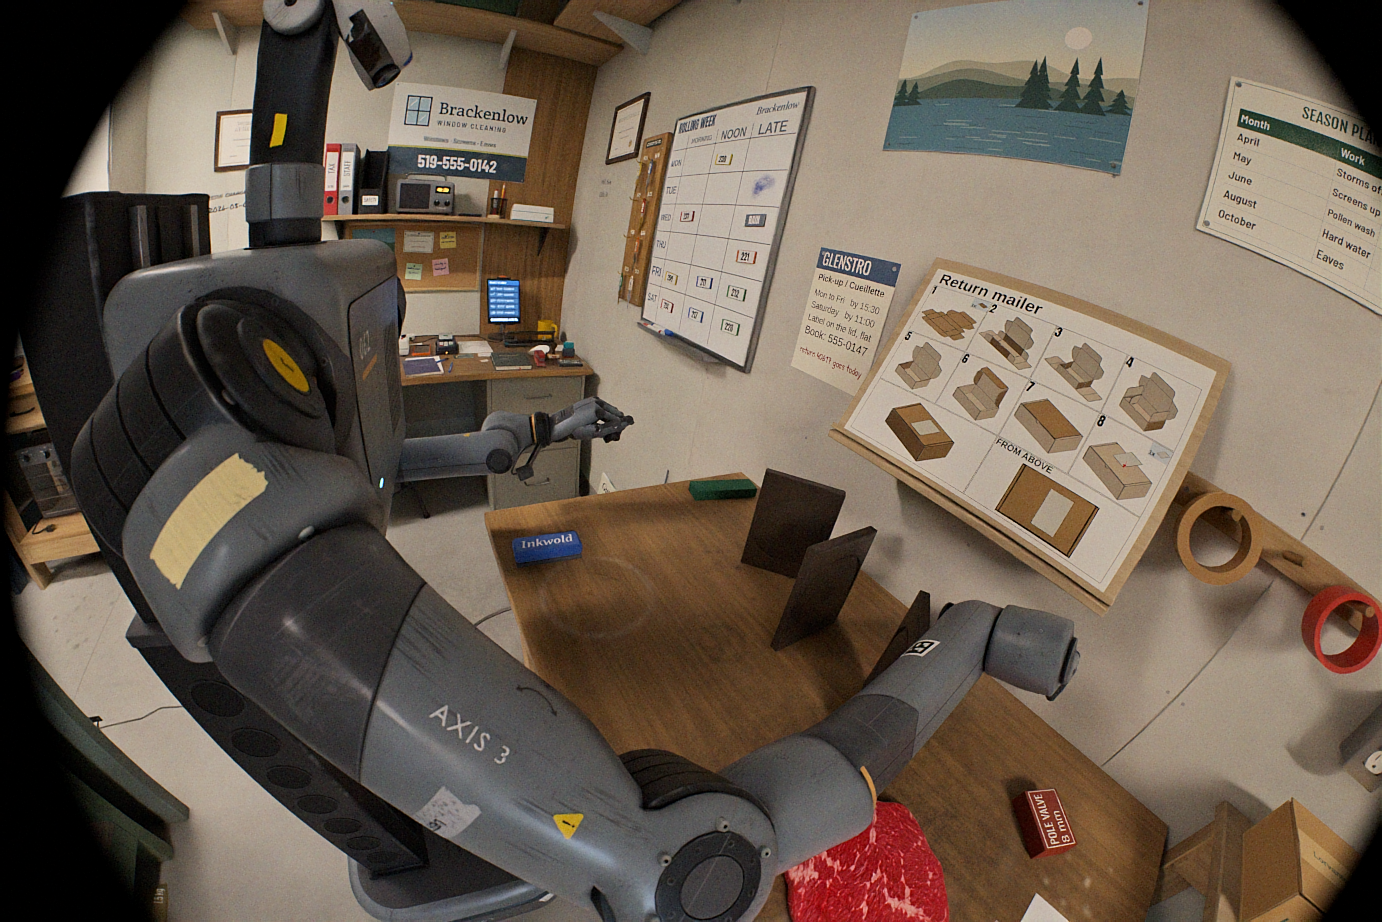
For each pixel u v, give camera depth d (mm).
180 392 80
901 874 338
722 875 148
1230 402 336
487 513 744
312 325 168
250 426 104
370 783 107
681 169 1127
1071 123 400
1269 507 307
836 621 701
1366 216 143
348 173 1111
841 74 669
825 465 899
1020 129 459
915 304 617
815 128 754
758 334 1001
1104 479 406
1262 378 298
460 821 115
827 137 737
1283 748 265
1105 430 413
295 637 99
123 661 626
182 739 600
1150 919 362
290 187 185
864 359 779
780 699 546
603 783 147
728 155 951
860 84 645
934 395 570
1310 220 202
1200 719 370
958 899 325
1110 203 400
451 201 1478
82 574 704
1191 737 377
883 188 673
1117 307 431
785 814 186
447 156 1445
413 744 112
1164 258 366
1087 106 373
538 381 1676
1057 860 356
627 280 1467
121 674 594
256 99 140
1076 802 429
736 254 999
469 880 567
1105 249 424
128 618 737
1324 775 207
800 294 879
